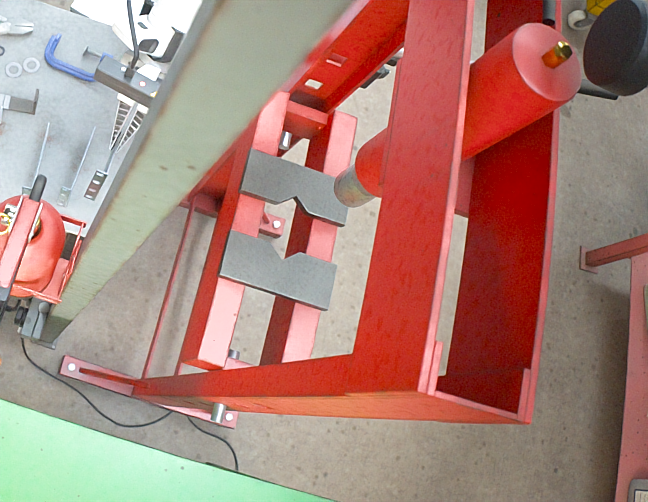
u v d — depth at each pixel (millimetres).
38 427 1204
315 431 2116
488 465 2119
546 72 633
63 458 1191
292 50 311
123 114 1109
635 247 2134
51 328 1716
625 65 547
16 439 1194
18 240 819
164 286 2226
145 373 1988
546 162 677
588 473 2131
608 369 2262
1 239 918
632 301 2144
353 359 728
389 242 739
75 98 1513
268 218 2279
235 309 1276
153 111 461
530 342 611
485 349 679
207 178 2046
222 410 1337
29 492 1167
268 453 2083
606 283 2371
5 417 1205
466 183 817
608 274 2384
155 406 2102
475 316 718
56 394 2089
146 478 1192
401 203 741
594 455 2154
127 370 2131
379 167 906
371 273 758
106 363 2132
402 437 2130
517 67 632
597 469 2138
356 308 2258
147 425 2078
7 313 2154
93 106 1511
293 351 1260
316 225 1343
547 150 681
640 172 2545
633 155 2568
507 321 659
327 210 1332
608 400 2223
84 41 1560
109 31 1574
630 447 1975
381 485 2075
